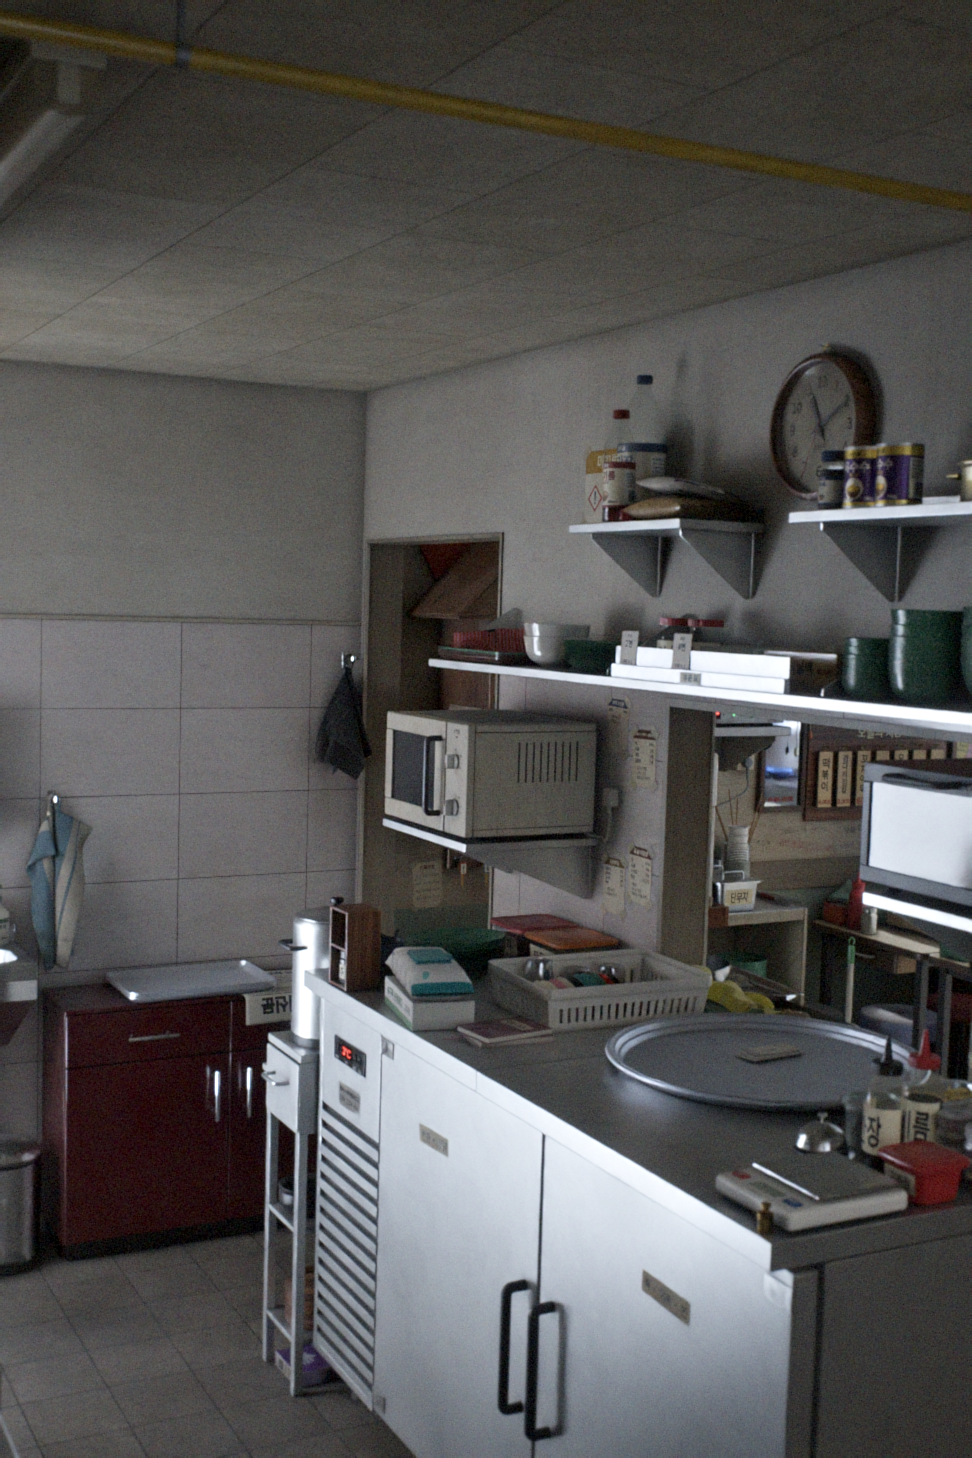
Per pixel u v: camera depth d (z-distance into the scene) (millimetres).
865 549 2797
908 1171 2287
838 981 5987
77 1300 4198
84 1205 4403
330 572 4882
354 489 4895
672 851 3500
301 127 2149
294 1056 3694
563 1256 2703
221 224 2725
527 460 4011
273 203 2569
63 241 2894
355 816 4985
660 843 3501
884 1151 2325
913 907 2416
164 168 2377
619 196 2462
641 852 3569
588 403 3752
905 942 5523
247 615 4772
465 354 4073
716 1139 2549
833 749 5868
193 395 4644
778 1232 2174
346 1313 3542
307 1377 3776
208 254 2968
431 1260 3157
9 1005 4257
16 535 4448
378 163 2316
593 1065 2939
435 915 5192
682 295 3224
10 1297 4204
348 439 4873
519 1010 3262
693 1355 2370
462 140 2188
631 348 3588
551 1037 3086
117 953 4675
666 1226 2430
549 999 3130
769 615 3159
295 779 4884
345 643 4923
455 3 1688
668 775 3479
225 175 2406
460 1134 3039
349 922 3425
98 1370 3824
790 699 2725
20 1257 4351
